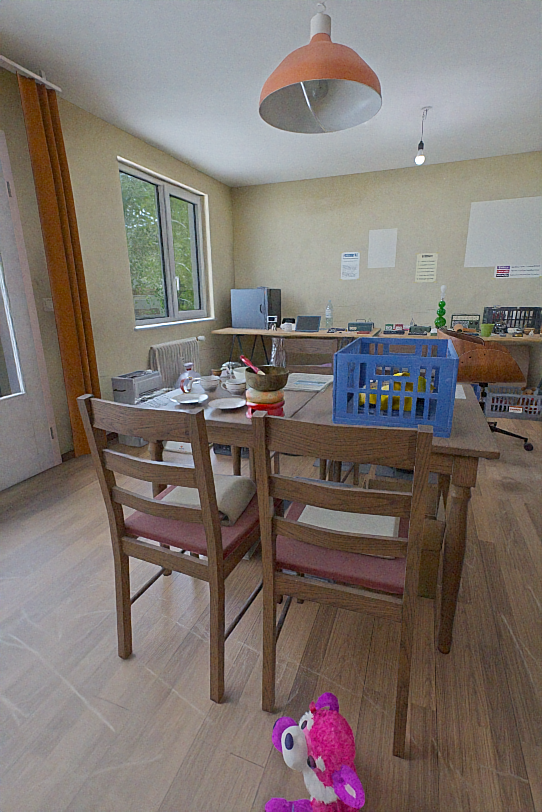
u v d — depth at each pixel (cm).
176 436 98.7
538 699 120.0
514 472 264.9
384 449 83.9
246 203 488.8
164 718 115.2
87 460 291.4
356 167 418.4
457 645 137.3
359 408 142.3
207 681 125.5
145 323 375.3
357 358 120.5
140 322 368.7
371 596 100.3
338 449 86.1
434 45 215.3
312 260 478.1
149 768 103.7
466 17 194.7
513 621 147.2
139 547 122.2
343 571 104.4
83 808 96.5
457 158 397.2
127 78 243.5
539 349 420.3
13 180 241.0
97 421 109.4
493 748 107.5
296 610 152.3
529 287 410.0
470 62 232.1
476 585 164.6
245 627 145.0
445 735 110.4
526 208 394.9
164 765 104.2
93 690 123.6
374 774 101.8
